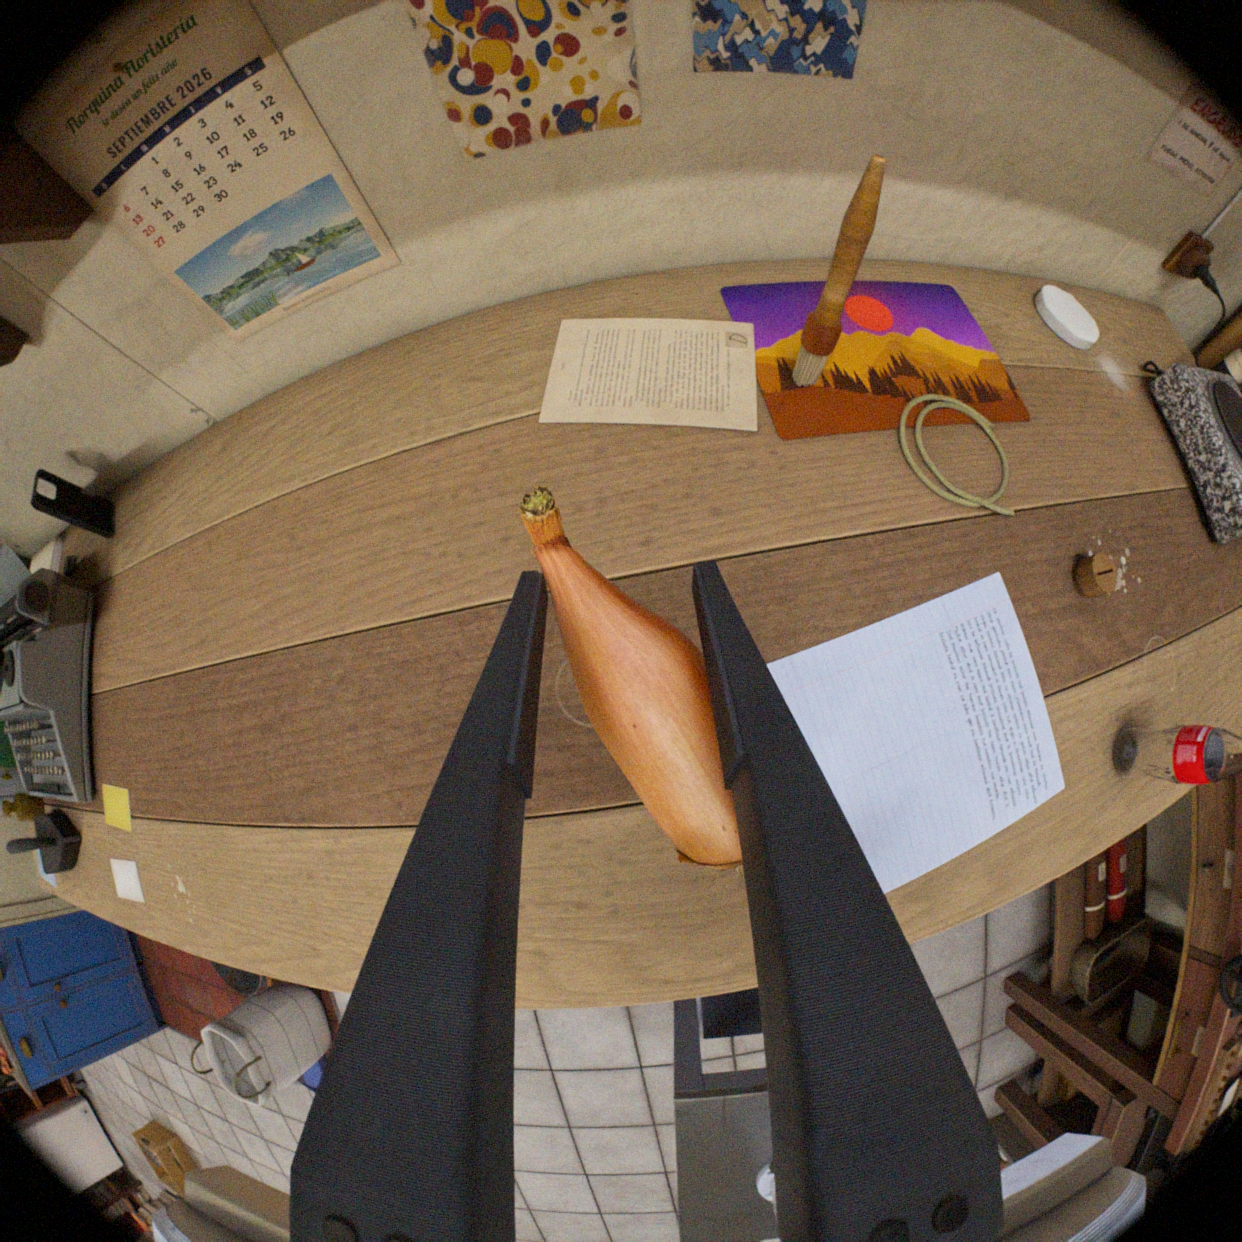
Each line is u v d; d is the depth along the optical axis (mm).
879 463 367
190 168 174
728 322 406
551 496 103
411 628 378
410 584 387
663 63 209
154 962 1185
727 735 70
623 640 89
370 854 343
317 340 422
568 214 353
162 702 397
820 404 381
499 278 416
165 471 474
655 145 288
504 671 77
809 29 168
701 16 166
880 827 308
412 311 429
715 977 298
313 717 372
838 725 328
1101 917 738
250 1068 710
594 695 91
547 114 246
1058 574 328
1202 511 312
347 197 272
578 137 273
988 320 390
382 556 396
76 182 114
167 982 1161
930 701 323
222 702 387
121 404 365
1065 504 348
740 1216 292
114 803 379
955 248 388
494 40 173
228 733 379
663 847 324
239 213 238
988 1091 816
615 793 336
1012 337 383
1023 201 293
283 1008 966
